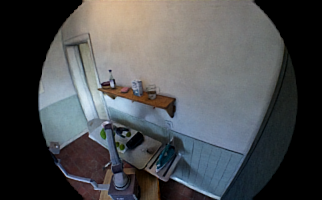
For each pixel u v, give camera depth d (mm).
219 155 1083
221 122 943
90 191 1450
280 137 461
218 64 780
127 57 1170
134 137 1225
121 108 1613
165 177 936
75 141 2377
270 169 452
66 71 2040
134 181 825
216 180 1249
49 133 1885
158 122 1337
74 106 2314
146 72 1125
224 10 627
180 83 988
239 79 749
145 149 1192
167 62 969
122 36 1092
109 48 1252
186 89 982
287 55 485
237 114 849
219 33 698
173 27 825
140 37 998
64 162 1841
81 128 2535
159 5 801
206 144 1100
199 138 1129
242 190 723
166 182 1658
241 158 971
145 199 871
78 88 2181
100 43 1297
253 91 731
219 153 1073
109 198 854
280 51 560
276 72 617
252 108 776
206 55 795
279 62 587
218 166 1146
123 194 735
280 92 566
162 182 1658
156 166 1033
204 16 697
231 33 664
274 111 605
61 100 2048
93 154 2093
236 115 856
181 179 1601
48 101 1824
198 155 1224
